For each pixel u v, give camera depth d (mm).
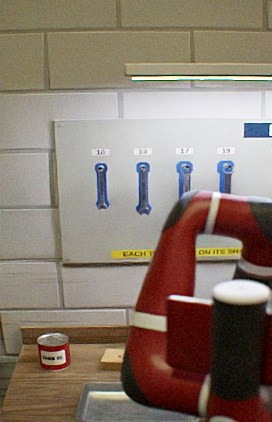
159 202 1687
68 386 1543
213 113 1623
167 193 1679
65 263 1735
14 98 1581
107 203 1679
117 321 1816
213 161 1656
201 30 1548
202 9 1528
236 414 835
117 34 1539
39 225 1702
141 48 1555
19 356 1727
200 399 922
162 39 1550
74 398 1478
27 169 1648
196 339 888
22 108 1591
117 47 1551
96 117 1610
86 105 1598
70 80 1573
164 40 1551
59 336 1675
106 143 1624
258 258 1101
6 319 1796
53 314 1797
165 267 1039
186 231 1054
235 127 1627
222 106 1617
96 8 1514
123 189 1669
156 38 1548
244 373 814
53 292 1774
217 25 1544
